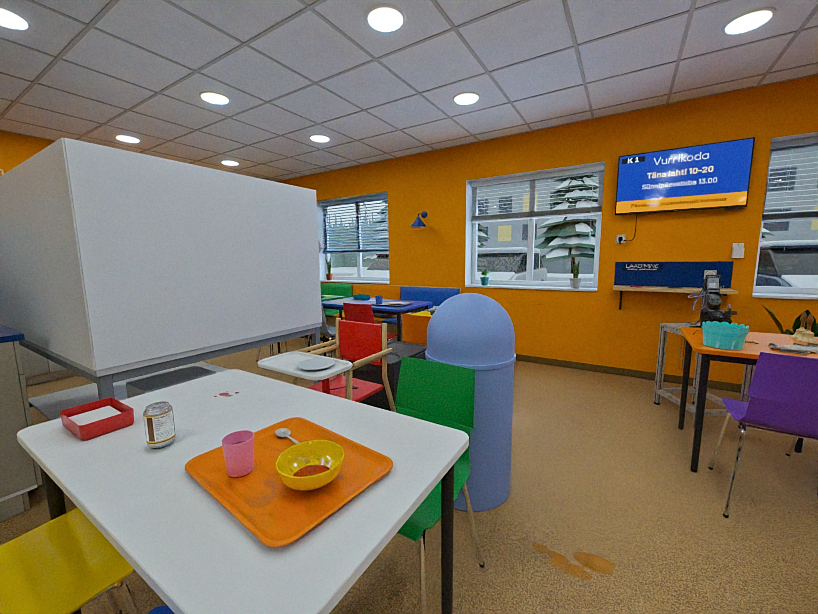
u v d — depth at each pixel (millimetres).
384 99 3016
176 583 545
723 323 1984
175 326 1729
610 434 2430
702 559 1423
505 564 1410
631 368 3573
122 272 1534
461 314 1636
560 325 3890
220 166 5089
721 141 3008
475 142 4152
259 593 528
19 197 1781
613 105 3181
